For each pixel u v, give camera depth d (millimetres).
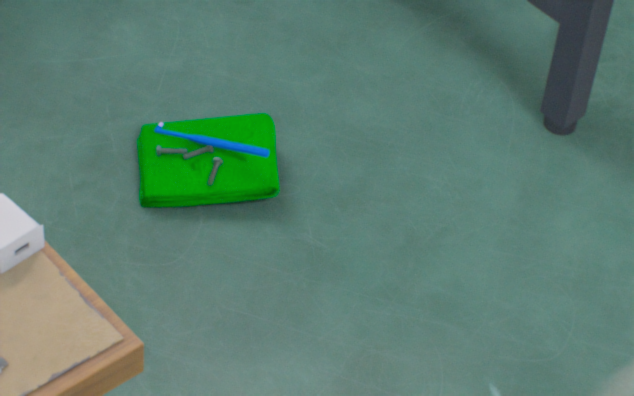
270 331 2266
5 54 2577
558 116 2522
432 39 2667
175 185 2385
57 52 2588
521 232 2414
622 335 2304
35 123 2487
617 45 2688
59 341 1282
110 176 2429
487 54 2654
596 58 2466
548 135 2546
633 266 2387
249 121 2455
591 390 2240
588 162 2514
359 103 2562
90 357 1275
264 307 2292
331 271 2342
